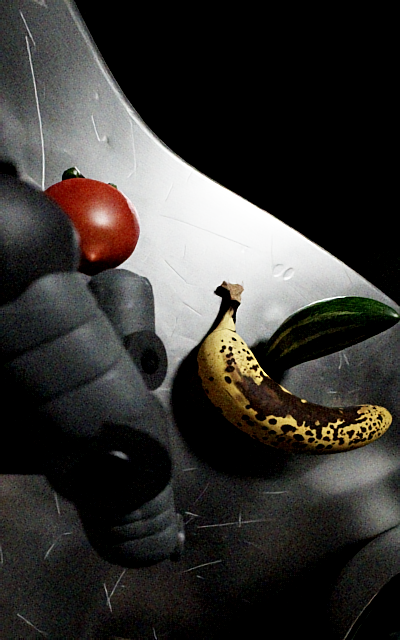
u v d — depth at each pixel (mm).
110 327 72
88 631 341
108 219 190
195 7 923
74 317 62
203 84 944
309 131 1009
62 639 339
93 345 65
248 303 279
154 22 913
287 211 1065
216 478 317
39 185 229
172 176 241
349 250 1133
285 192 1044
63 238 57
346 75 1001
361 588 284
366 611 261
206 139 968
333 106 1009
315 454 298
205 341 267
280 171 1023
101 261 203
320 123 1011
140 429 72
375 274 765
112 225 192
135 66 776
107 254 201
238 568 347
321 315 239
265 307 282
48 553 312
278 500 333
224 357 259
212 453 310
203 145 971
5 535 301
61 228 57
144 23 910
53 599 325
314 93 994
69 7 218
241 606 361
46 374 64
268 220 262
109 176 235
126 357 74
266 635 376
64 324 61
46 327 61
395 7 999
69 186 189
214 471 315
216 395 269
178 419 297
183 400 293
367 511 352
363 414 292
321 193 1060
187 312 274
